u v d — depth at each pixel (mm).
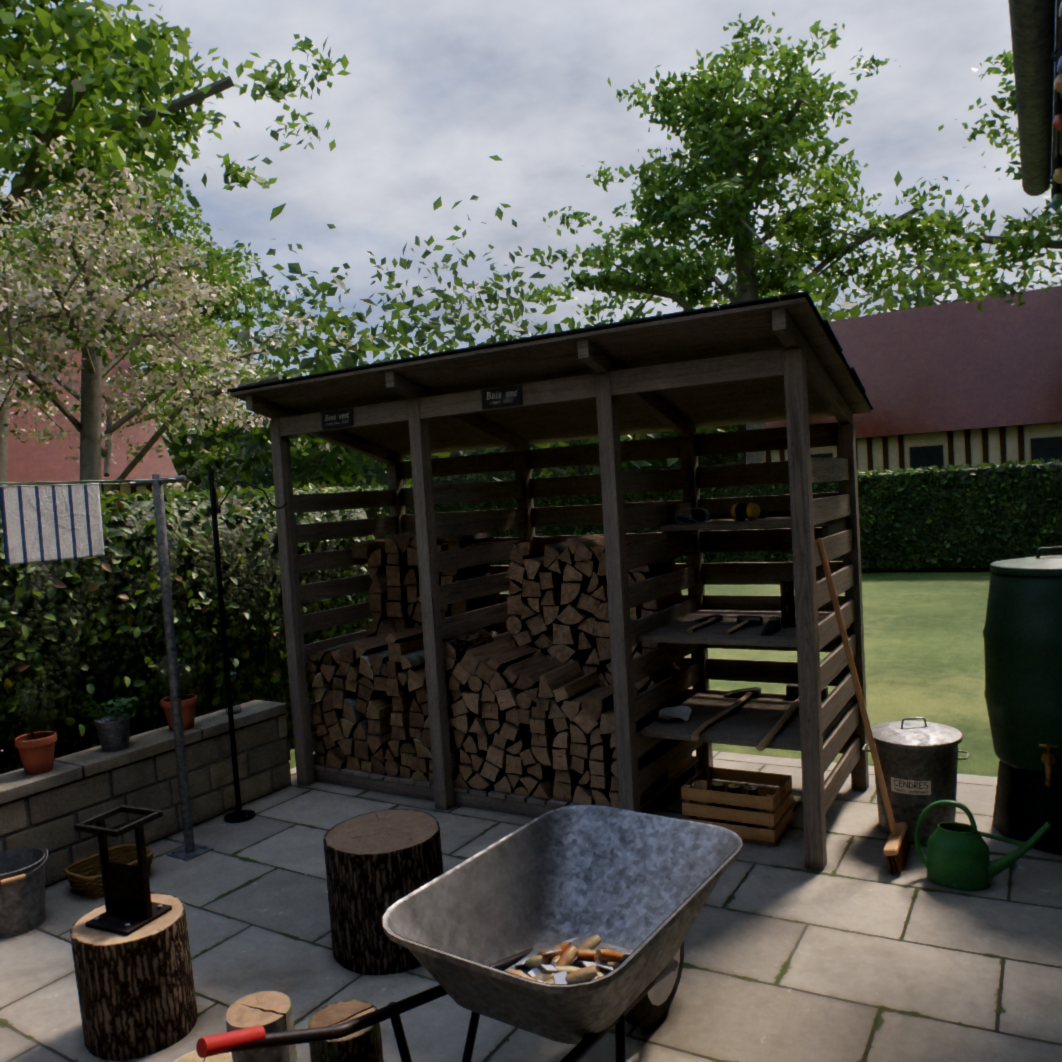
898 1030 2259
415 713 4339
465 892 2141
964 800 3837
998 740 3411
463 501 4396
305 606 5552
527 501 4890
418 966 2747
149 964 2343
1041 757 3226
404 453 5378
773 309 3033
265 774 4505
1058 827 3222
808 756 3248
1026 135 3292
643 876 2305
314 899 3271
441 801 4166
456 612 4679
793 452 3199
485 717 4121
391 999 2570
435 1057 2281
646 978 1906
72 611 4189
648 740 3849
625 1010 1878
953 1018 2288
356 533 5074
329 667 4607
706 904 3051
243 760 4383
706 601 4432
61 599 4155
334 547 5798
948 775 3425
